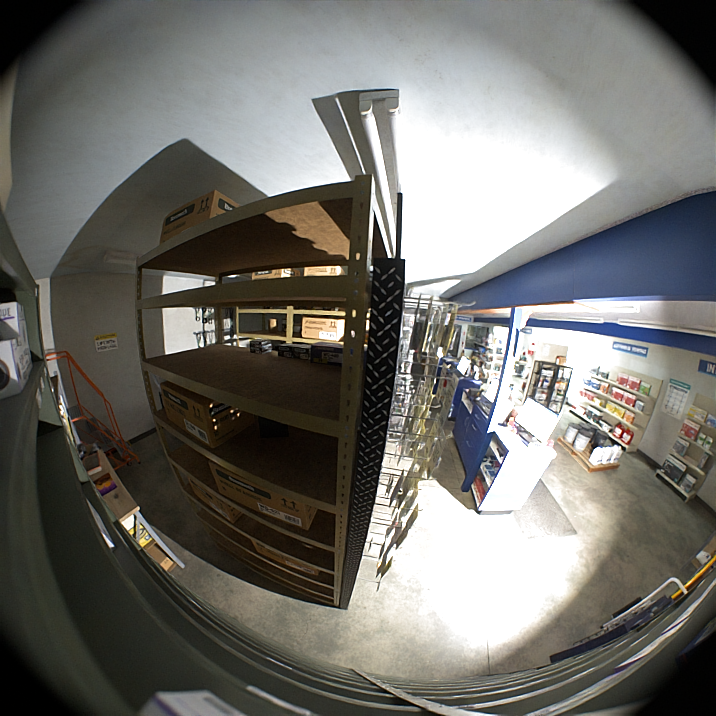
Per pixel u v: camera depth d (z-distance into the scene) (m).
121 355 1.846
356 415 0.432
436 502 1.953
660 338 0.910
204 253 0.709
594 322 2.306
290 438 0.836
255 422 0.922
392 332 0.366
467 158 0.459
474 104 0.229
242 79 0.167
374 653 0.486
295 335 2.468
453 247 1.412
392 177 0.632
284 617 0.705
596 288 0.577
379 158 0.477
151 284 2.175
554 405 3.790
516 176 0.452
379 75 0.202
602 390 2.905
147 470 1.659
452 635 0.534
